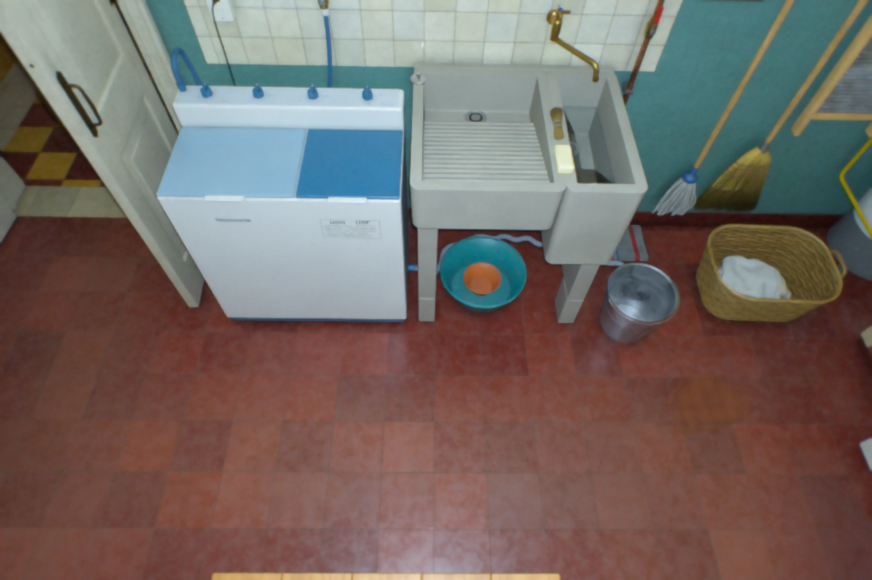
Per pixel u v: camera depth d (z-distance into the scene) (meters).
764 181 2.375
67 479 2.010
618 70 2.002
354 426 2.140
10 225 2.629
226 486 2.008
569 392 2.237
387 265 2.005
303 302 2.219
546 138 1.784
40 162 2.878
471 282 2.512
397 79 2.035
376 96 1.835
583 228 1.793
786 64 1.984
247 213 1.765
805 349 2.368
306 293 2.163
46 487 1.993
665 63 1.980
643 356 2.333
